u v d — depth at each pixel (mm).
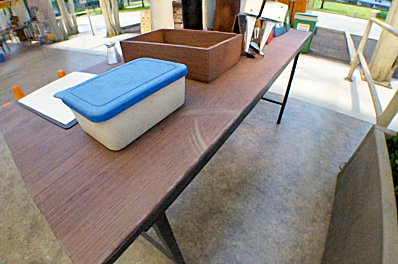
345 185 819
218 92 409
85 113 223
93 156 271
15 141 308
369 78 1209
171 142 289
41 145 295
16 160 267
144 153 272
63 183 232
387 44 1783
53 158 269
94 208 204
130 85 272
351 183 756
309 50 3157
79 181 234
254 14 496
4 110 415
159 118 322
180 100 353
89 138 305
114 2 4575
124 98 241
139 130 291
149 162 258
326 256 657
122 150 279
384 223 409
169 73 300
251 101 380
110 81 290
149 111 292
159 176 239
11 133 329
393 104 707
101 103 234
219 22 726
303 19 2662
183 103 368
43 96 446
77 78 525
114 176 240
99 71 568
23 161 265
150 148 280
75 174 244
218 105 367
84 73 555
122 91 258
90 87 278
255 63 553
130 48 520
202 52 400
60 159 267
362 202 582
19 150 287
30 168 253
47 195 216
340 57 2893
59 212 198
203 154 269
